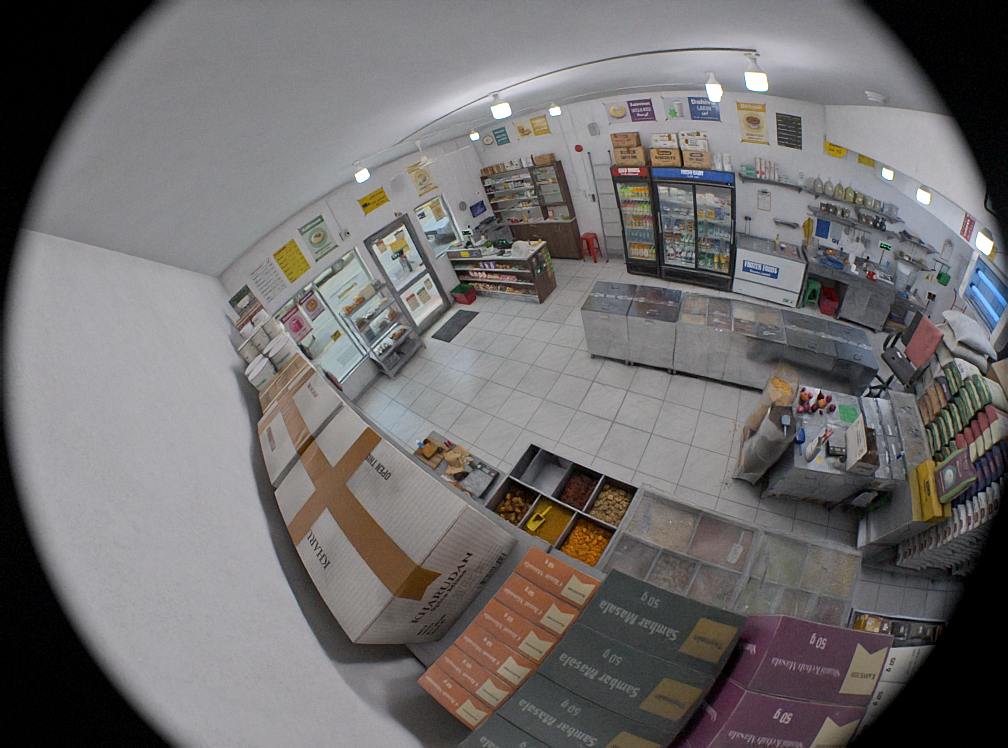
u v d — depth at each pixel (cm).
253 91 24.3
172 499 16.8
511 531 44.2
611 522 166.0
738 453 224.2
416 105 110.1
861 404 123.6
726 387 278.7
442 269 557.3
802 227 255.4
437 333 541.7
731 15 23.6
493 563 37.5
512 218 607.2
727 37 40.2
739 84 132.7
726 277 361.1
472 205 559.5
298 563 33.8
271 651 12.7
